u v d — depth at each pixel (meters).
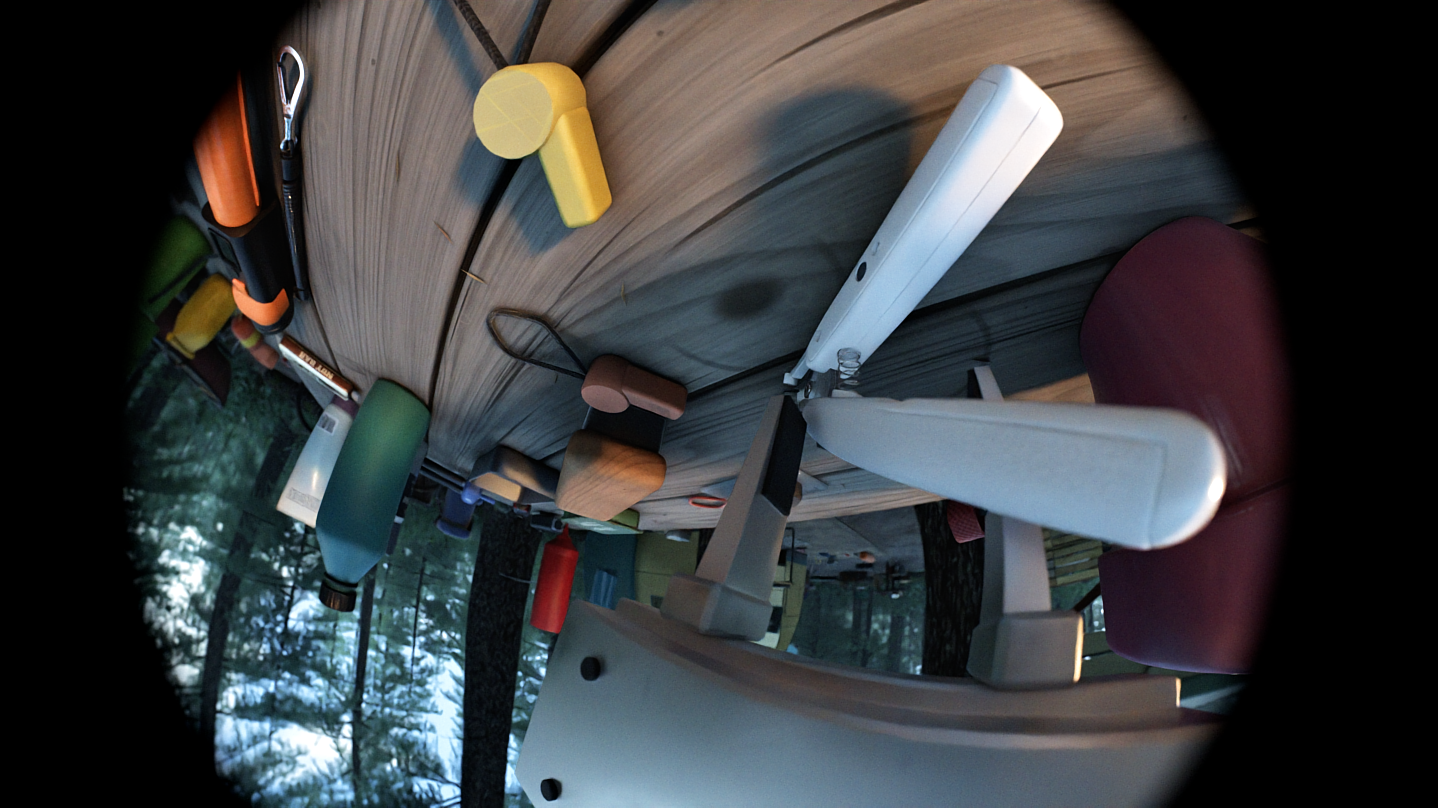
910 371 0.125
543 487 0.295
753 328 0.120
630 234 0.088
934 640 1.401
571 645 0.065
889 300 0.073
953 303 0.092
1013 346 0.094
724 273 0.099
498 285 0.106
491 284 0.106
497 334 0.134
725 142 0.059
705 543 1.948
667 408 0.148
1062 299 0.065
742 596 0.069
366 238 0.070
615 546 4.886
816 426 0.096
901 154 0.051
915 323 0.102
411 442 0.198
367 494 0.151
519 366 0.158
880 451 0.060
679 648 0.060
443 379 0.177
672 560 4.066
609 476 0.157
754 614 0.072
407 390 0.192
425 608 9.587
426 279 0.099
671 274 0.102
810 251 0.086
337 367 0.174
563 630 0.070
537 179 0.068
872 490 0.257
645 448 0.175
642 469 0.161
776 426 0.089
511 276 0.103
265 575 2.108
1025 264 0.062
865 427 0.067
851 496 0.276
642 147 0.062
